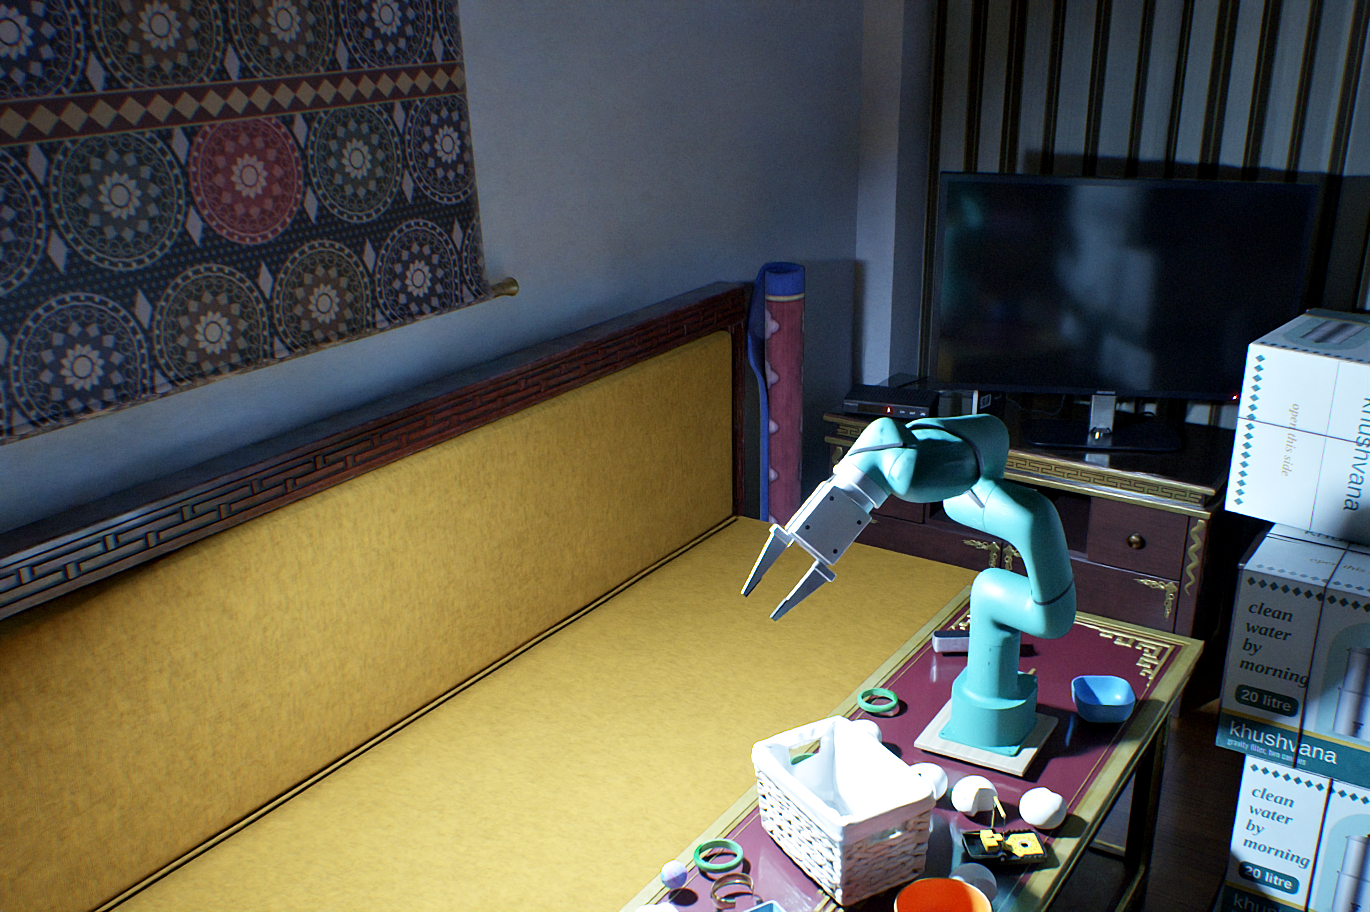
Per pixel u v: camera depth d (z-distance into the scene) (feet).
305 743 7.632
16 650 6.008
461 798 7.678
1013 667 7.143
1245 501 7.440
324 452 7.392
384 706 8.134
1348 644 6.695
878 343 13.332
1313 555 6.991
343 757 8.044
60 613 6.179
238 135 6.784
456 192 8.176
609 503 9.733
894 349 13.396
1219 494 11.084
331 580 7.548
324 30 7.132
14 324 5.979
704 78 10.320
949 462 5.910
